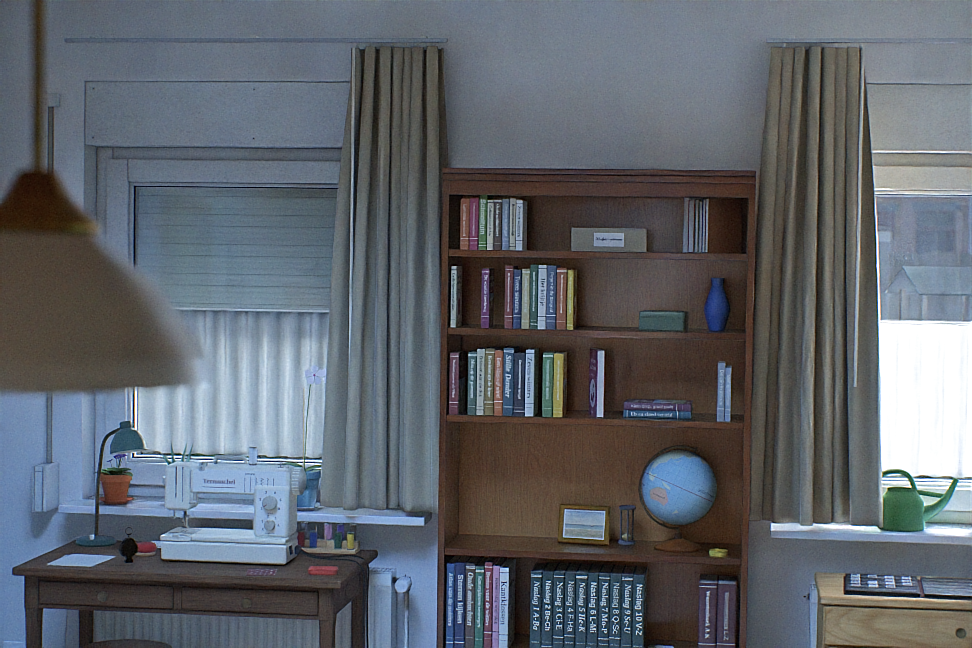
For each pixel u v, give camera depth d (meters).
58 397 6.557
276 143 6.422
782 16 6.175
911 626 5.619
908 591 5.681
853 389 6.047
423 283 6.263
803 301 6.037
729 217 6.006
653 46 6.234
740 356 6.223
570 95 6.278
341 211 6.259
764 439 6.140
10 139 6.543
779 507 6.094
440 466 6.062
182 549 5.951
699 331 6.021
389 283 6.280
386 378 6.263
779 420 6.080
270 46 6.407
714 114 6.217
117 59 6.480
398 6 6.343
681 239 6.234
